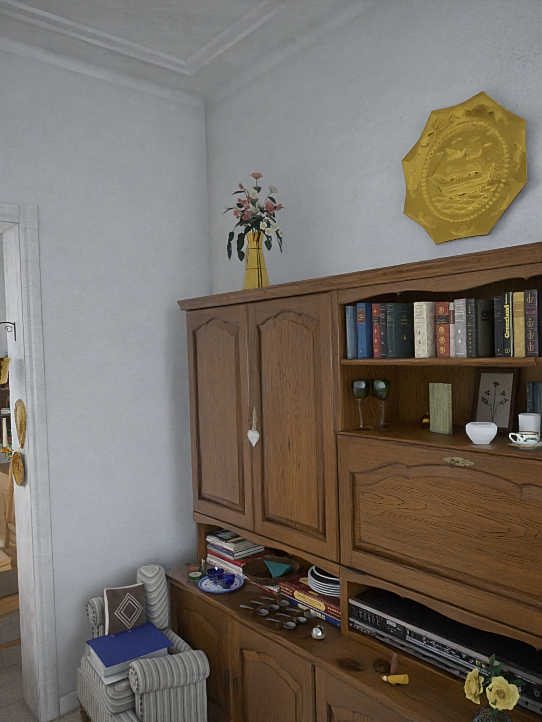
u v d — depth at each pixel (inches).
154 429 132.09
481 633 78.42
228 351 110.79
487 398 84.87
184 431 137.29
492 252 67.46
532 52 79.50
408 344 85.04
